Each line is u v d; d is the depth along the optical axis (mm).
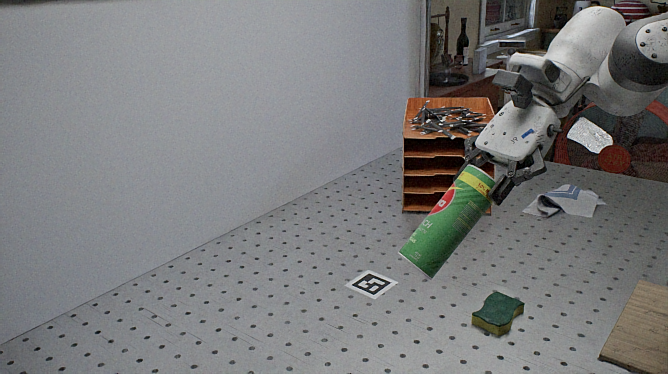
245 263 1414
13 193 1100
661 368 994
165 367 1060
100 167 1233
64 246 1205
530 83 838
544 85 860
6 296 1130
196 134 1421
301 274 1355
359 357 1066
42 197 1146
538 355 1065
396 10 2006
